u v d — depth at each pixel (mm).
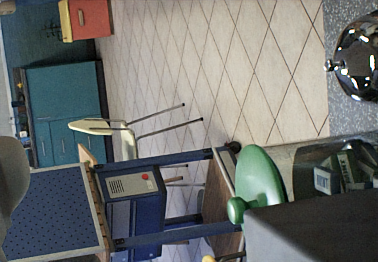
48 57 8149
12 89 8134
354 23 592
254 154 577
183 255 5320
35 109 7697
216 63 3858
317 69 2667
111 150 8009
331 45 710
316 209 409
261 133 3342
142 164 3556
